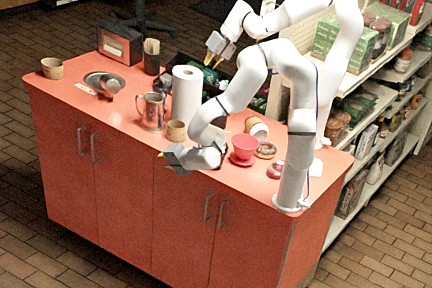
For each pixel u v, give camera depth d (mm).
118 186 2618
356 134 2916
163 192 2487
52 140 2669
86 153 2597
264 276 2462
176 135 2366
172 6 5659
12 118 3821
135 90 2632
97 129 2474
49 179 2853
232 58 5112
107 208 2752
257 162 2397
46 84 2518
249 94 1823
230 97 1826
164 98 2449
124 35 2704
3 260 2921
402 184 4130
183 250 2642
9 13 4803
